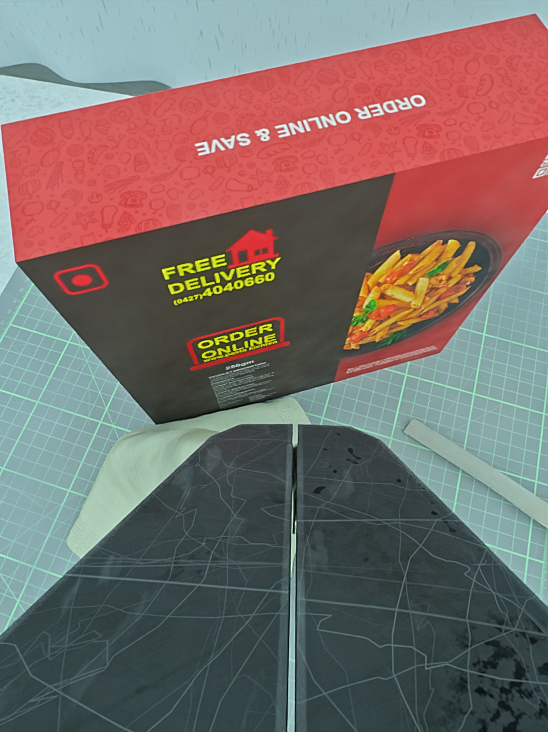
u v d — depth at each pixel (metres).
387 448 0.088
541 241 0.415
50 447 0.351
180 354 0.252
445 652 0.051
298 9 0.401
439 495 0.337
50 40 0.457
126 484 0.290
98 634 0.053
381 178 0.172
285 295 0.228
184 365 0.266
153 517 0.071
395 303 0.271
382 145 0.176
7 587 0.317
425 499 0.074
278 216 0.175
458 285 0.273
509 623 0.054
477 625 0.054
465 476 0.342
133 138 0.178
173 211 0.166
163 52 0.455
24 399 0.364
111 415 0.360
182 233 0.169
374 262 0.224
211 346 0.254
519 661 0.050
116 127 0.180
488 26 0.200
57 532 0.329
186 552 0.064
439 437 0.347
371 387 0.367
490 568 0.062
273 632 0.053
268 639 0.052
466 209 0.206
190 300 0.209
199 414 0.346
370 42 0.407
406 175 0.175
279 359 0.296
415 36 0.390
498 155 0.179
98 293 0.186
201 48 0.434
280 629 0.053
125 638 0.052
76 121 0.181
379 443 0.089
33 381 0.370
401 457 0.347
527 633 0.053
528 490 0.338
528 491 0.327
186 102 0.185
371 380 0.369
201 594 0.058
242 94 0.186
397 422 0.357
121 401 0.364
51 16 0.433
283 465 0.082
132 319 0.209
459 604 0.057
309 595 0.057
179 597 0.057
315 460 0.084
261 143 0.177
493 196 0.203
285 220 0.178
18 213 0.166
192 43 0.431
